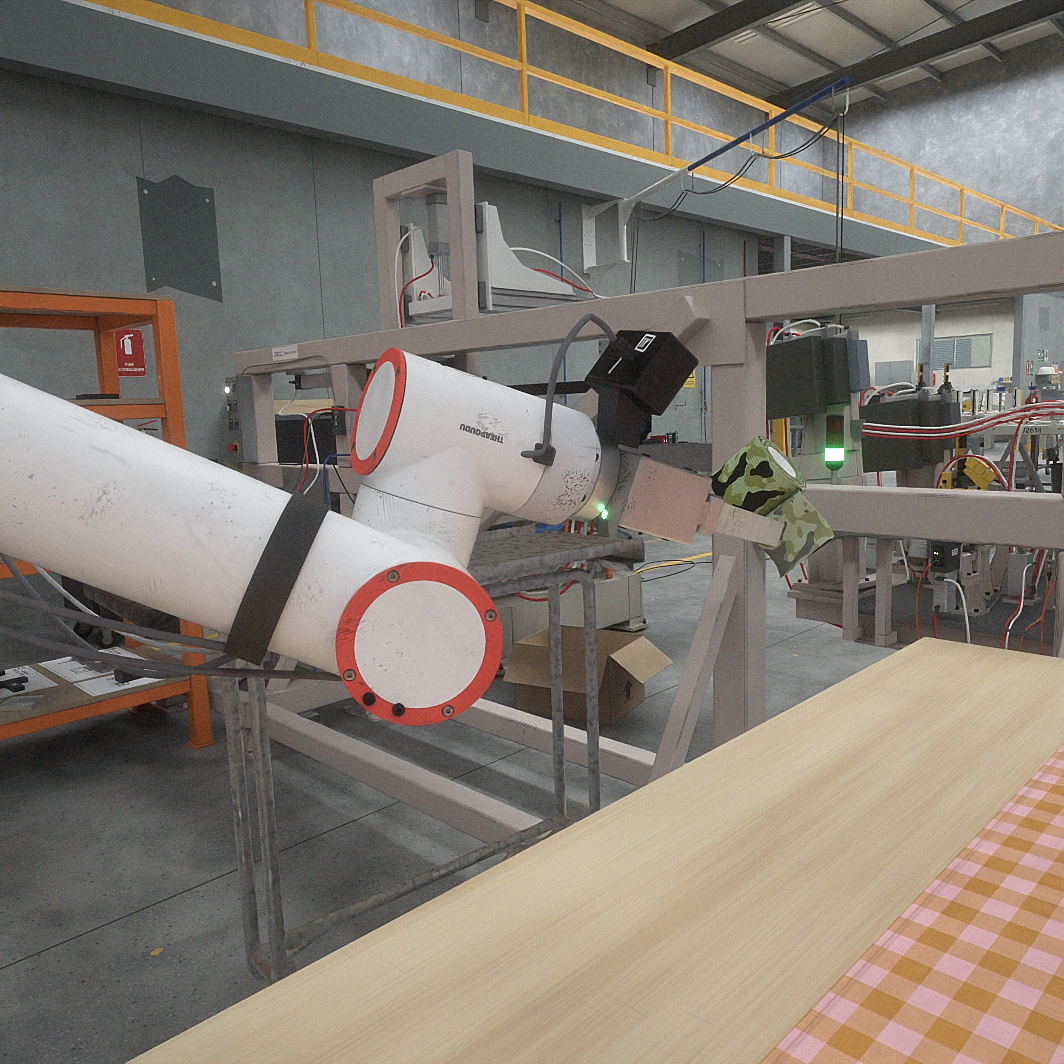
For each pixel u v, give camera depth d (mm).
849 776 795
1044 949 539
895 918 577
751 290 2031
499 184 7506
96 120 5217
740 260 10235
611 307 2328
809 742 877
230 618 404
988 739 869
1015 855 649
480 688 421
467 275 3015
